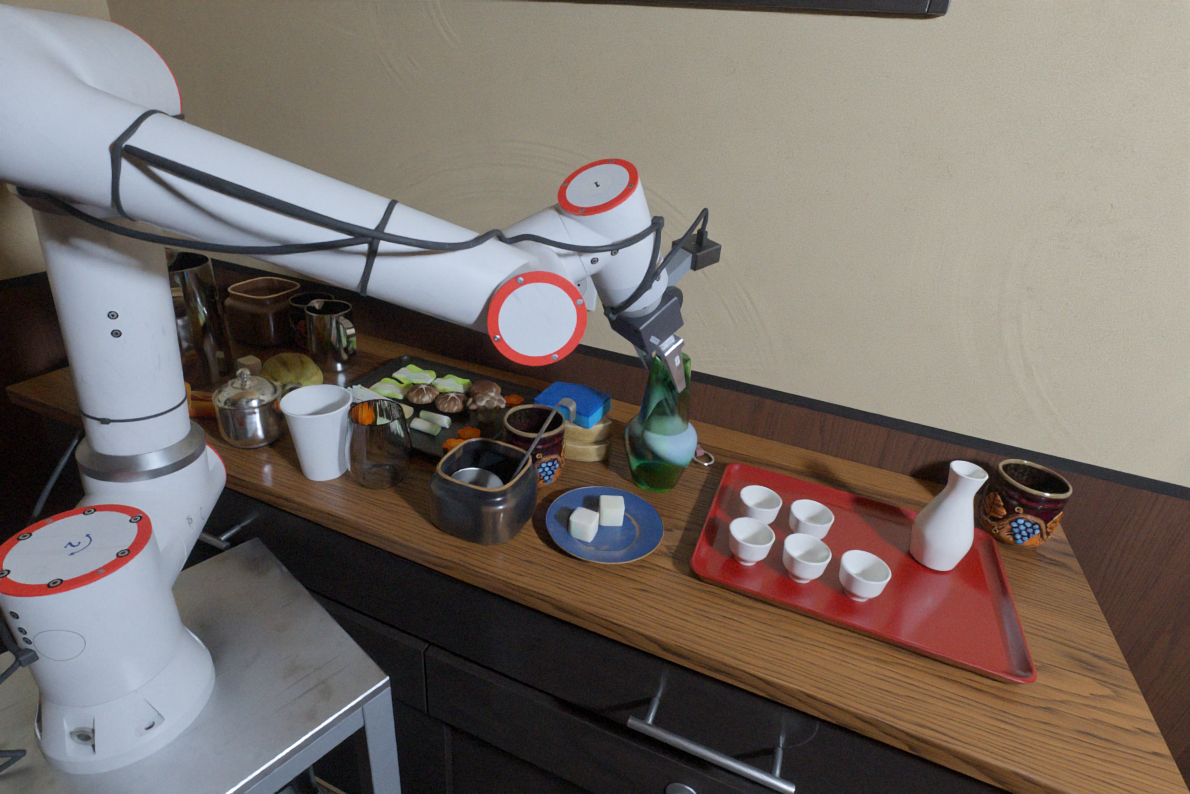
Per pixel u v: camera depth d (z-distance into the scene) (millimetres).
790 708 635
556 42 912
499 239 534
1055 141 734
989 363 856
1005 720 583
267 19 1085
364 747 711
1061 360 820
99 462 607
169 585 601
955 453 921
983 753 551
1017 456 889
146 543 554
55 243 519
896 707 586
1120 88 694
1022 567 783
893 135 795
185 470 649
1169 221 723
